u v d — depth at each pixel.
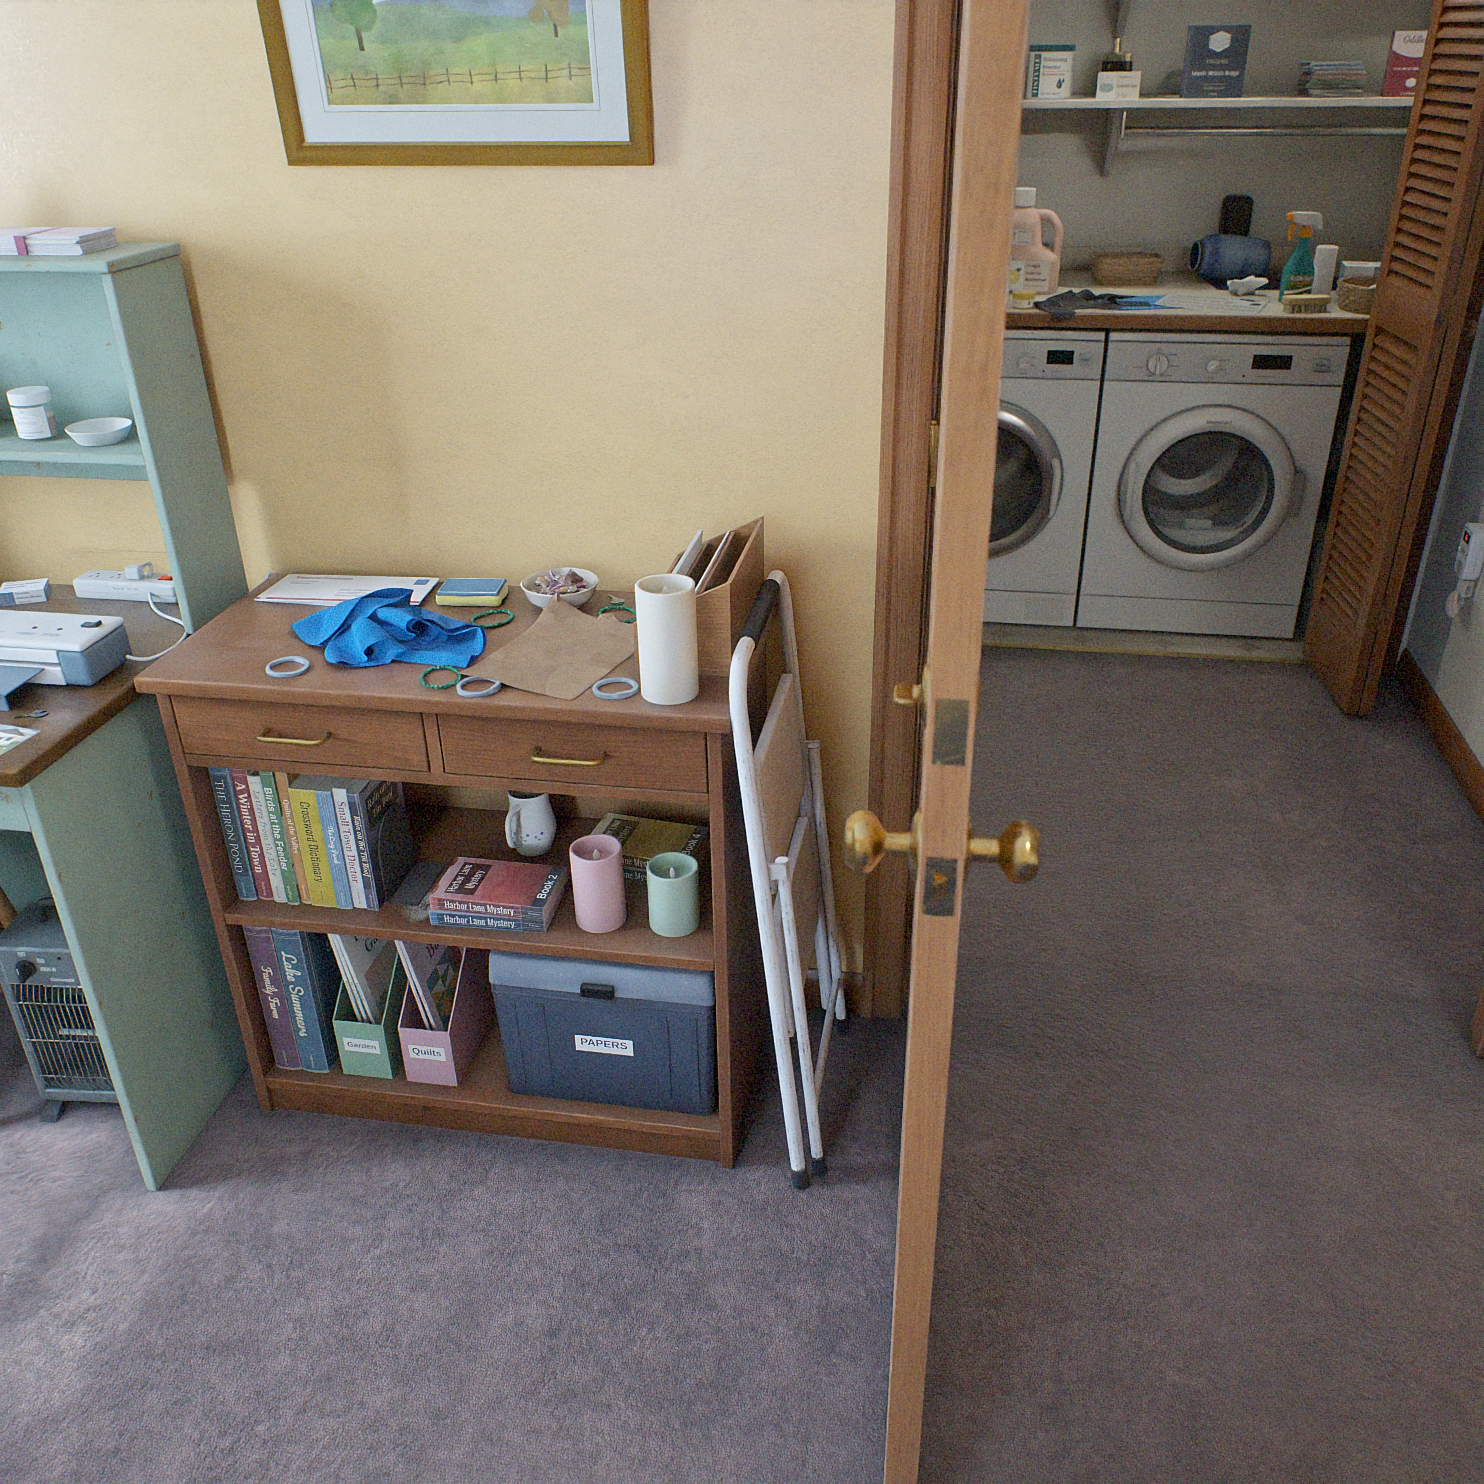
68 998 2.177
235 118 1.832
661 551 2.029
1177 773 3.122
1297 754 3.195
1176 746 3.239
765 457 1.931
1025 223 3.590
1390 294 3.115
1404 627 3.499
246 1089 2.228
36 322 1.986
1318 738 3.265
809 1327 1.804
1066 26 3.773
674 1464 1.634
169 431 1.911
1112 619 3.823
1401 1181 2.016
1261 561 3.667
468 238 1.855
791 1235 1.942
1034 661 3.684
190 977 2.080
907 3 1.612
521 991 1.987
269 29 1.747
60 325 1.982
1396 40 3.363
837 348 1.840
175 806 2.008
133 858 1.914
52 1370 1.762
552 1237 1.945
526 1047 2.043
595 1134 2.088
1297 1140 2.093
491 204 1.828
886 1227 1.953
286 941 2.027
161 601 2.125
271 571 2.164
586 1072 2.048
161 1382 1.744
